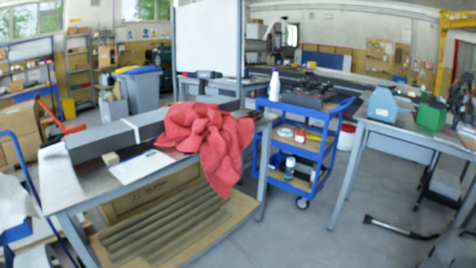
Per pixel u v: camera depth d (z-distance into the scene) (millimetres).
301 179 1654
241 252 1226
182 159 758
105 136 695
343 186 1208
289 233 1364
